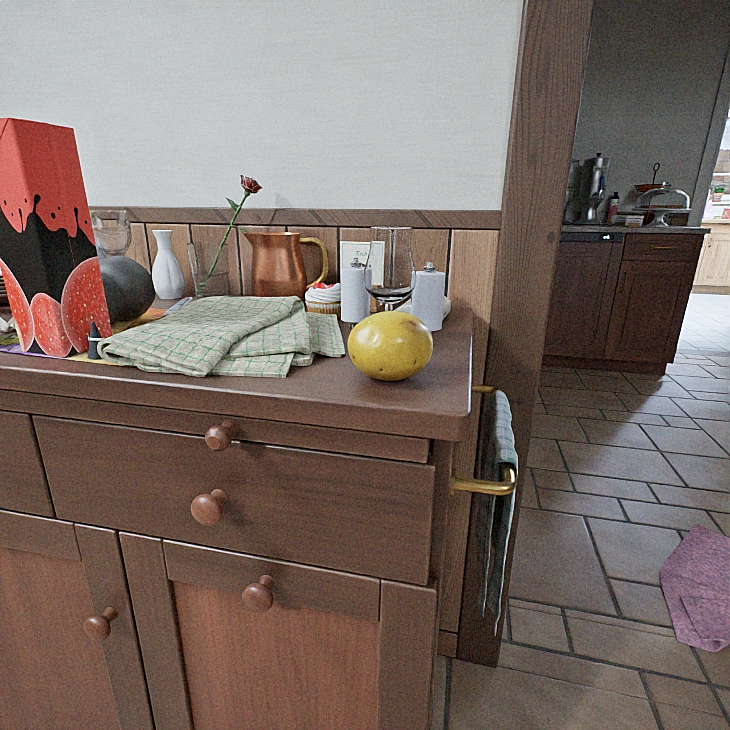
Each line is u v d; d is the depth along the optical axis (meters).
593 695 0.977
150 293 0.646
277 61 0.746
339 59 0.725
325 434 0.420
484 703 0.958
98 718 0.678
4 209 0.455
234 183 0.826
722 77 2.809
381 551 0.455
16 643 0.665
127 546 0.537
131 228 0.895
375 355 0.407
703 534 1.464
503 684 0.997
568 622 1.148
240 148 0.804
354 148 0.761
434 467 0.413
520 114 0.682
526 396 0.814
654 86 2.909
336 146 0.766
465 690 0.983
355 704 0.543
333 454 0.433
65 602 0.609
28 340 0.504
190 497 0.491
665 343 2.782
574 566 1.329
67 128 0.468
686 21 2.778
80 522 0.550
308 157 0.782
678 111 2.921
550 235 0.724
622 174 3.094
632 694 0.981
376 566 0.462
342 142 0.762
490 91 0.692
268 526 0.478
